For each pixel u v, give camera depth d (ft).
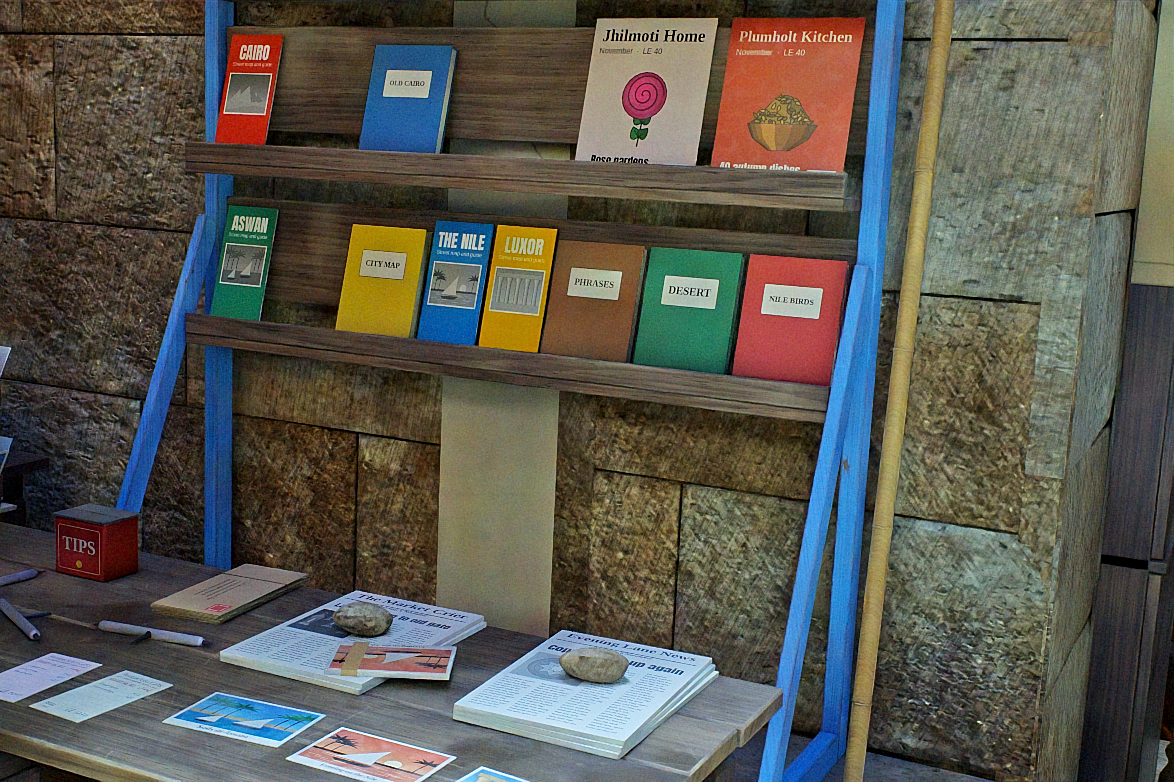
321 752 5.034
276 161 7.901
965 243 6.800
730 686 5.852
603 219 7.629
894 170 6.905
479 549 8.248
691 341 7.112
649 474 7.713
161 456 9.269
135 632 6.114
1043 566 6.828
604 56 7.266
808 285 6.889
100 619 6.317
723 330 7.047
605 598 7.923
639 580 7.812
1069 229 6.583
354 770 4.902
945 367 6.917
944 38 6.232
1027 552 6.854
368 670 5.652
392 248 7.942
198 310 8.970
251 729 5.203
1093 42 6.438
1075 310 6.616
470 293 7.728
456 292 7.766
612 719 5.277
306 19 8.334
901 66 6.826
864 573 7.229
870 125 6.679
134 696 5.461
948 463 6.970
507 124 7.624
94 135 9.174
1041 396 6.733
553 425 7.925
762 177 6.656
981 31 6.649
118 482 9.466
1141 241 8.323
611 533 7.852
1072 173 6.546
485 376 7.470
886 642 7.223
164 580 6.908
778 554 7.424
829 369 6.794
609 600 7.913
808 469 7.294
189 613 6.361
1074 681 8.025
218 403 8.691
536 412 7.963
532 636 6.345
